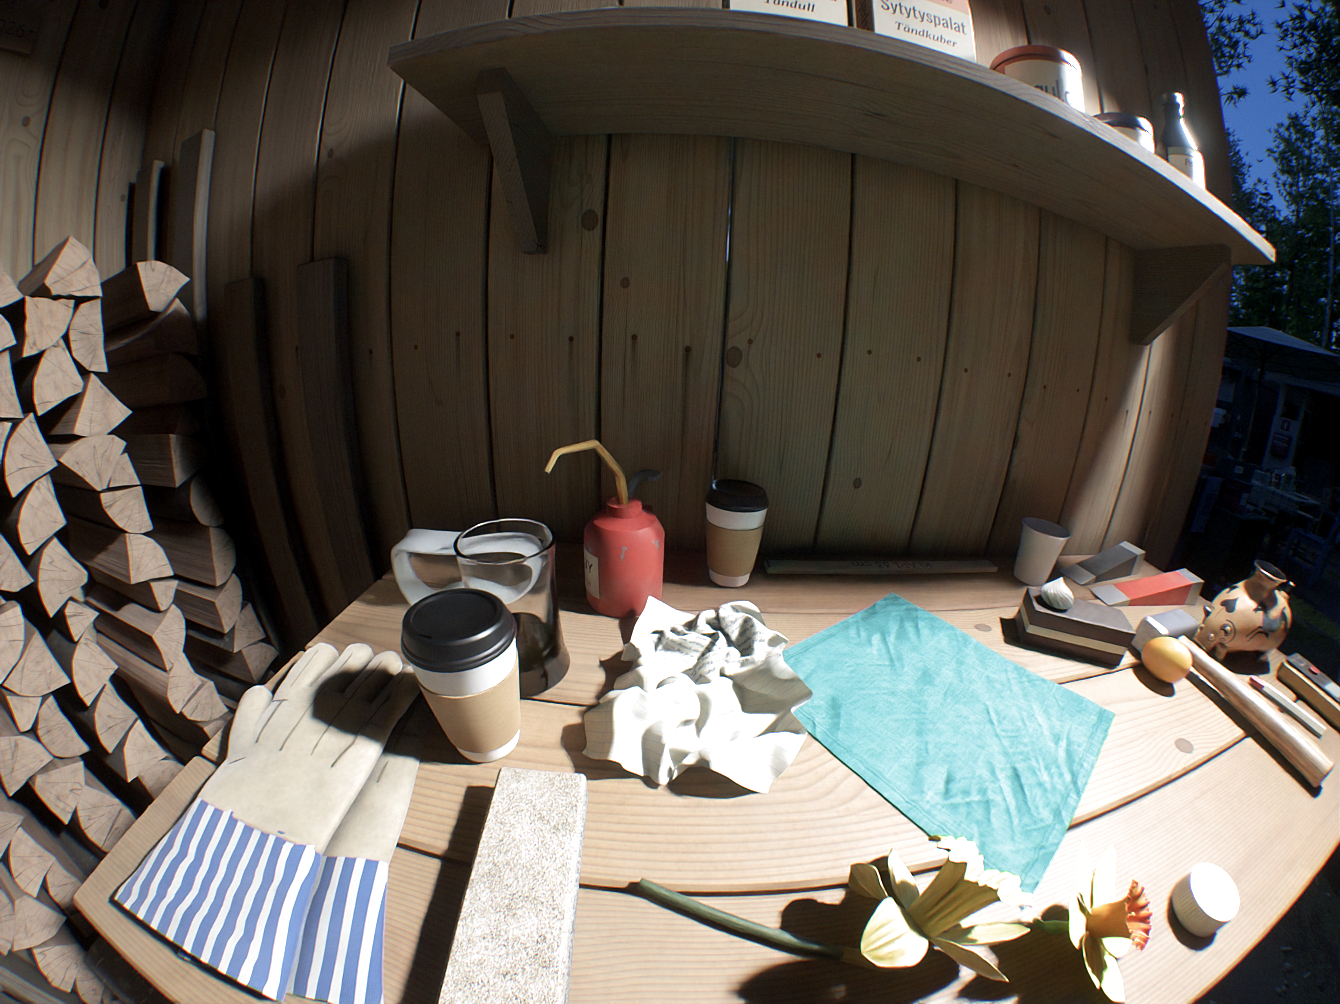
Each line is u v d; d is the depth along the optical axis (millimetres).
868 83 245
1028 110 210
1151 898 94
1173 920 75
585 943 136
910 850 176
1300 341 1395
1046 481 498
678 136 387
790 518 527
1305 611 1176
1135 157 199
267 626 607
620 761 225
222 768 153
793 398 479
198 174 346
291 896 106
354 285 443
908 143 329
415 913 133
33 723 146
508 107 271
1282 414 2538
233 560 514
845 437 491
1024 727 246
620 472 368
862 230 413
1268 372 2564
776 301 445
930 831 184
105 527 325
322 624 604
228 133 349
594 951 132
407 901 138
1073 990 73
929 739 252
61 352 208
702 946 137
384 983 95
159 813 118
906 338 450
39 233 196
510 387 484
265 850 122
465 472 520
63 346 209
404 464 519
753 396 480
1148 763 180
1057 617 320
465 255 434
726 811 212
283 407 496
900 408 477
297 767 174
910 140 322
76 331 224
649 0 324
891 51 203
